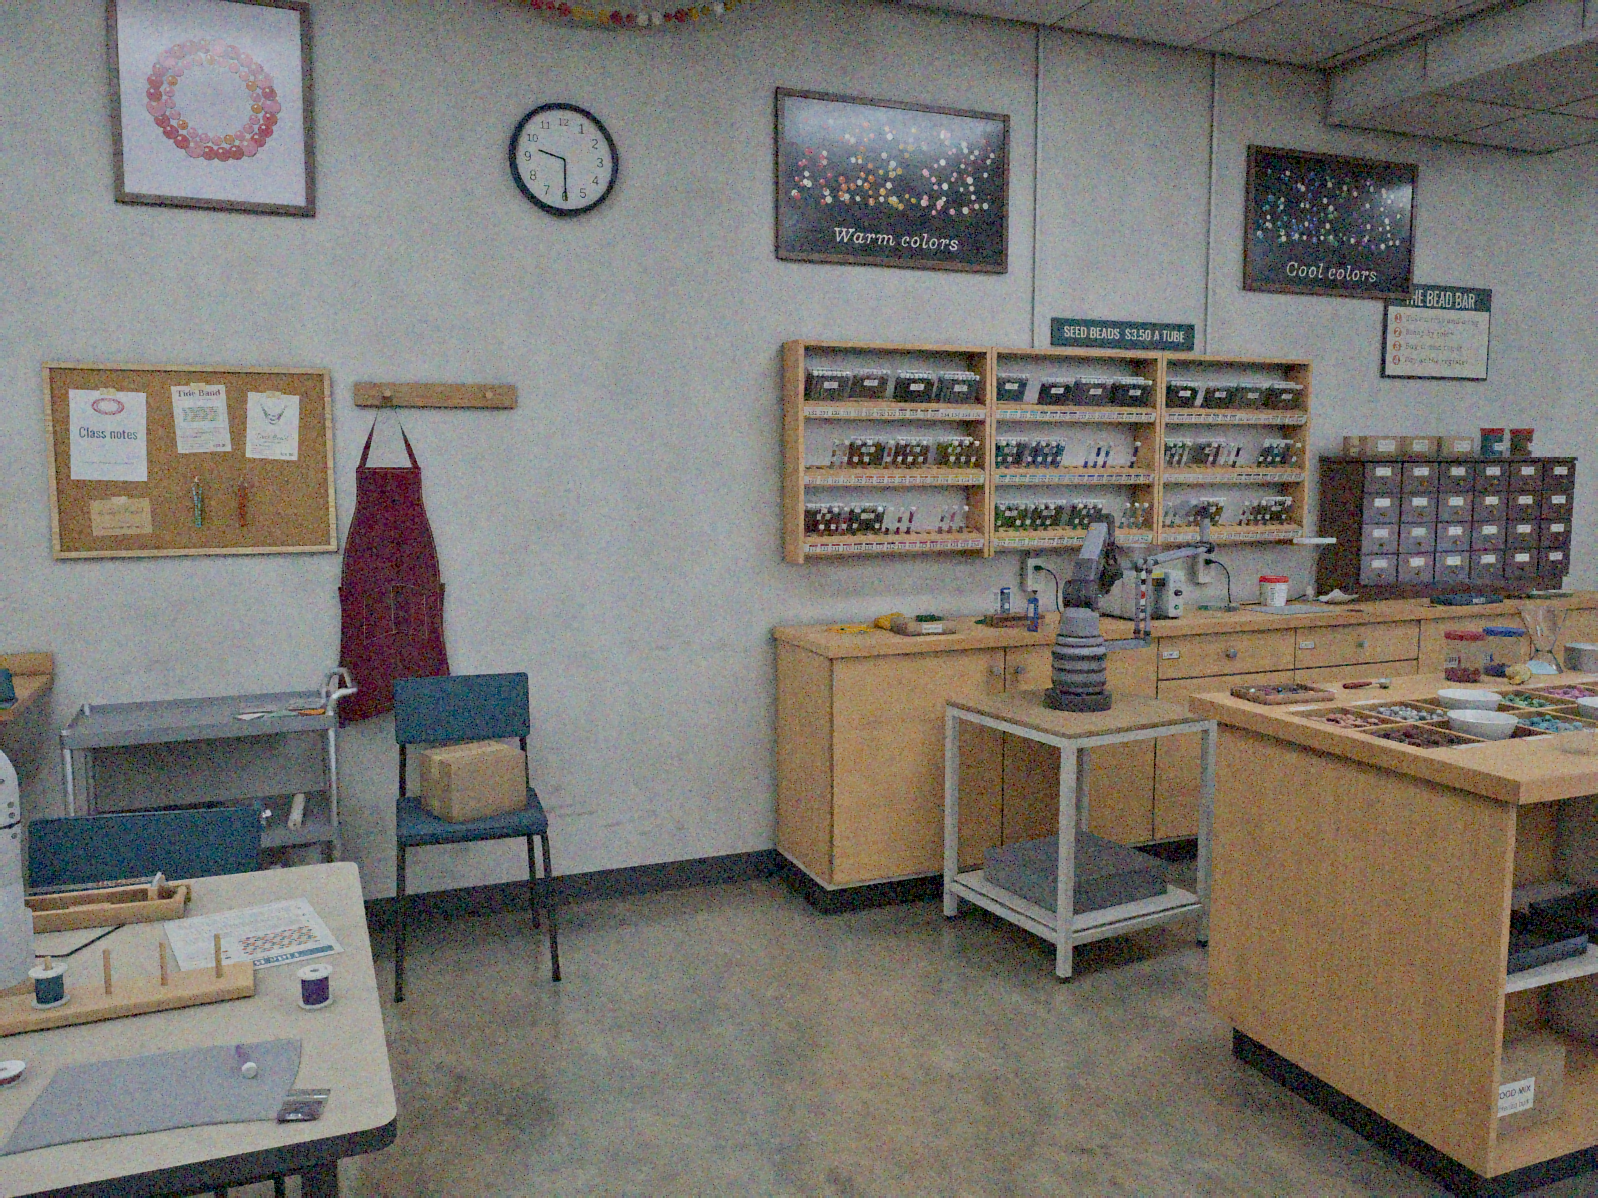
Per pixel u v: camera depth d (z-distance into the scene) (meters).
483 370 3.904
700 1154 2.664
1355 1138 2.721
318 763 3.831
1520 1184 2.508
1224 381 4.979
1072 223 4.661
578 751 4.138
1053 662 3.817
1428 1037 2.505
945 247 4.453
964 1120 2.800
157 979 1.728
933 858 4.132
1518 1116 2.527
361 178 3.716
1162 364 4.698
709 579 4.254
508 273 3.904
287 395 3.685
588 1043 3.173
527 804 3.679
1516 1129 2.528
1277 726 2.800
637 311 4.071
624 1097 2.903
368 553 3.788
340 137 3.684
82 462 3.501
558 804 4.130
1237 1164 2.622
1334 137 5.092
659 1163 2.629
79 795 3.590
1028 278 4.612
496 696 3.853
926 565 4.566
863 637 4.089
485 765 3.529
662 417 4.137
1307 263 5.081
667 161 4.060
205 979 1.728
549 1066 3.052
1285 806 2.848
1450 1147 2.467
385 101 3.721
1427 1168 2.569
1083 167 4.656
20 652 3.499
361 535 3.774
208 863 2.344
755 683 4.355
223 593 3.683
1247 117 4.918
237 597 3.699
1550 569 5.489
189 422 3.594
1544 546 5.460
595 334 4.026
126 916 1.987
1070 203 4.650
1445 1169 2.527
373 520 3.780
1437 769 2.408
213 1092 1.453
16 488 3.457
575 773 4.141
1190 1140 2.715
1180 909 3.739
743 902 4.189
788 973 3.607
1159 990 3.487
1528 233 5.560
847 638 4.066
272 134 3.600
